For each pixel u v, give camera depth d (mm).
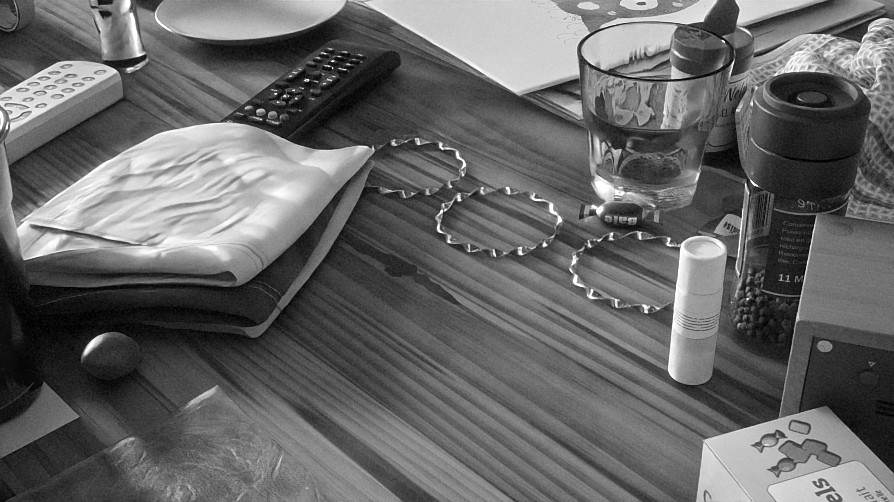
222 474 437
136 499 427
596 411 464
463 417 463
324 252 566
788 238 454
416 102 737
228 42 803
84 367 475
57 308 508
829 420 387
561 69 734
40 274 535
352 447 450
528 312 526
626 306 522
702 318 455
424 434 455
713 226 575
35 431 465
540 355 497
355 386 483
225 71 794
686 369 471
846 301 388
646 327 513
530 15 821
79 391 487
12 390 463
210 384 488
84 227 559
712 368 477
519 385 480
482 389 478
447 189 633
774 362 488
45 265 520
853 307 385
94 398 482
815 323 379
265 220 549
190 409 470
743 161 619
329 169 600
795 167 435
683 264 447
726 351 496
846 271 404
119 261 515
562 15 819
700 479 390
